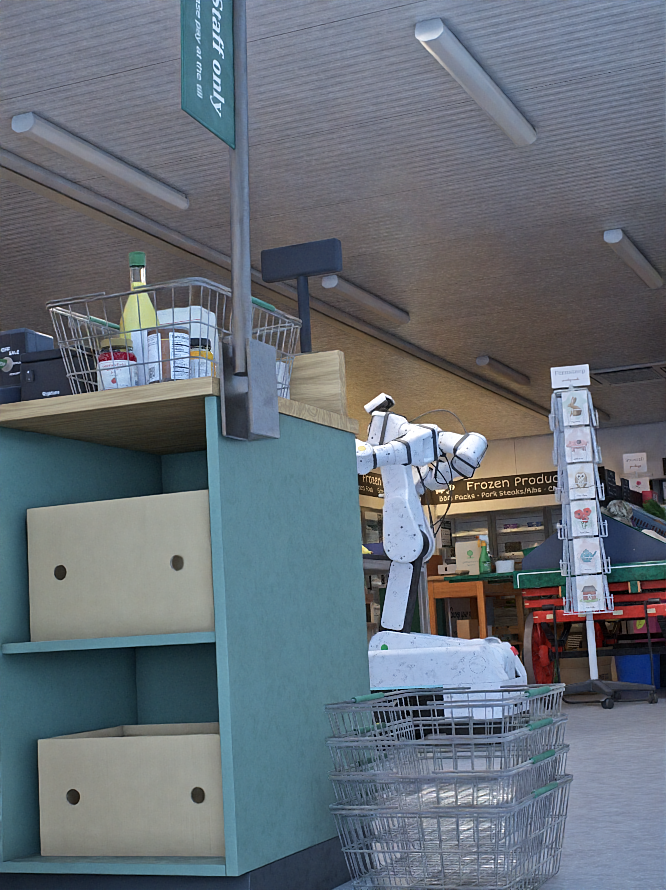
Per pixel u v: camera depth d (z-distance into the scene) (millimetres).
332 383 2900
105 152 7147
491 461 19468
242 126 2425
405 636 5500
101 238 8683
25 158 7182
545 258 9789
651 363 14117
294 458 2607
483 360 13272
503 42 6080
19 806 2468
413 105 6758
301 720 2516
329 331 11781
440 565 12924
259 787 2337
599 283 10623
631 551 7576
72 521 2498
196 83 2301
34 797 2511
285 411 2581
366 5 5641
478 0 5654
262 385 2351
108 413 2462
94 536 2475
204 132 6958
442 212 8549
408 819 2586
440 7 5698
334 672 2675
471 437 5751
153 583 2415
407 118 6927
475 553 8189
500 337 12444
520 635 13871
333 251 2929
